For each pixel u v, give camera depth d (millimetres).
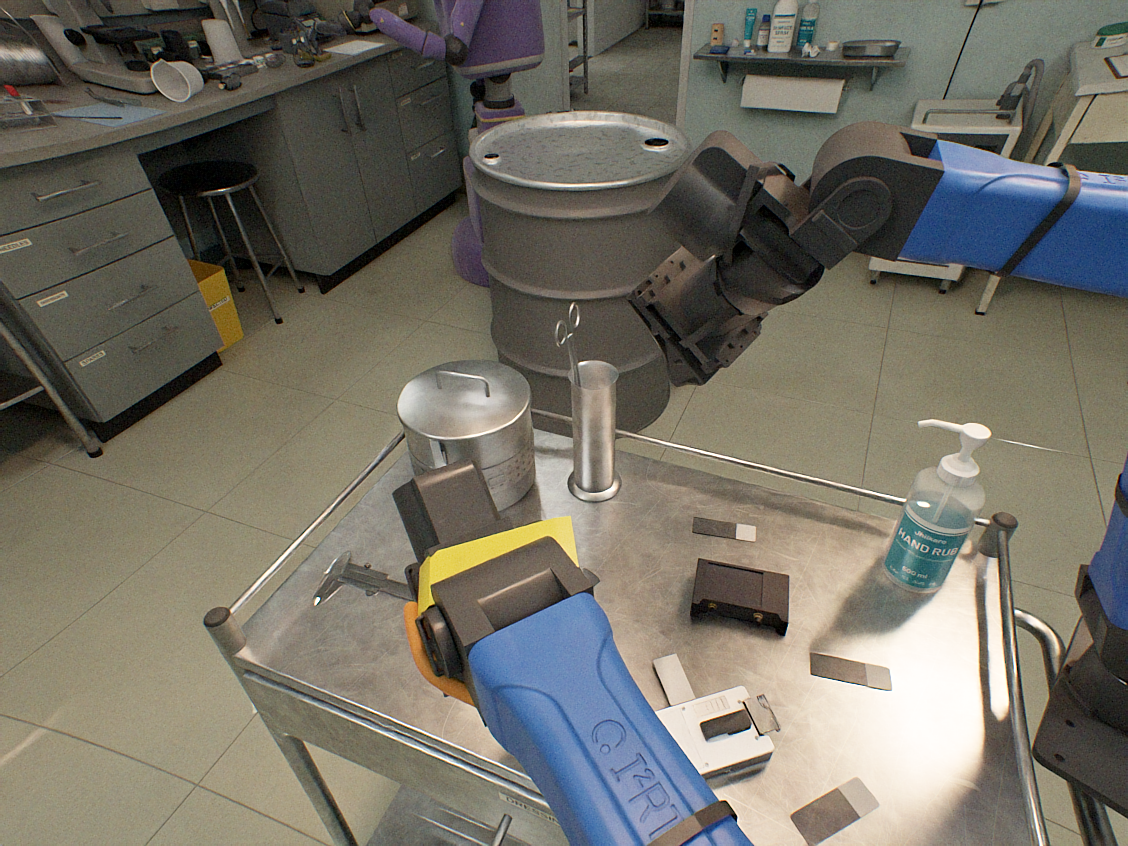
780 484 2134
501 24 2545
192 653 1738
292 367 2688
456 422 806
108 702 1655
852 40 2886
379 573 810
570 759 261
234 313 2779
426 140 3460
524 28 2572
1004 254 432
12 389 2110
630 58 6393
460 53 2381
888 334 2768
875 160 409
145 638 1777
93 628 1808
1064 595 1816
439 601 342
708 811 237
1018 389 2473
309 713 742
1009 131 2546
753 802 617
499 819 711
